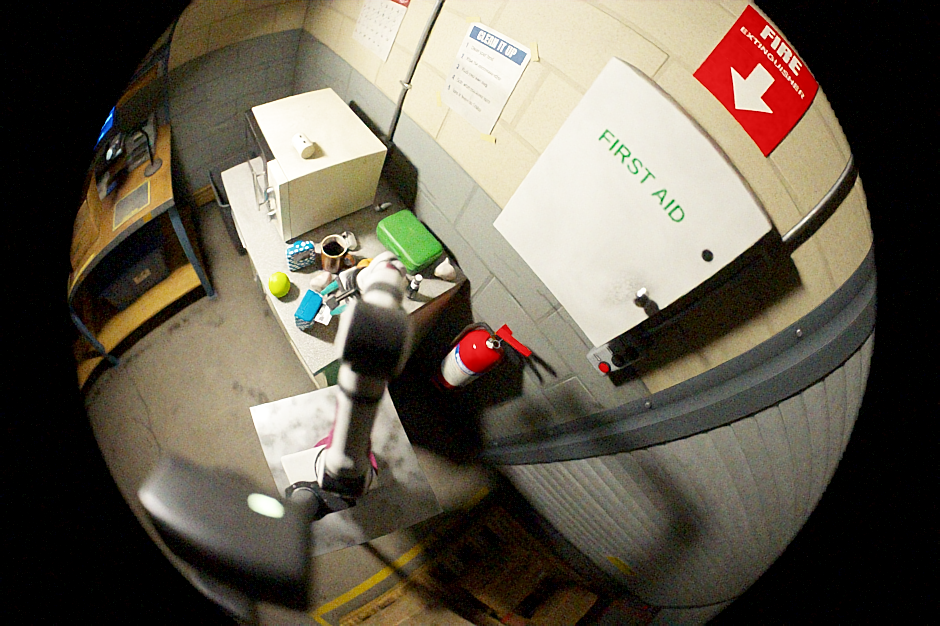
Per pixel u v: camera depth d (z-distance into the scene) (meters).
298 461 0.501
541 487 1.395
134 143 0.653
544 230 0.636
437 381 1.292
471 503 1.554
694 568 0.802
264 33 0.988
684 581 0.890
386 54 0.866
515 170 0.794
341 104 0.940
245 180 0.950
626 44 0.434
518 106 0.689
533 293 0.952
